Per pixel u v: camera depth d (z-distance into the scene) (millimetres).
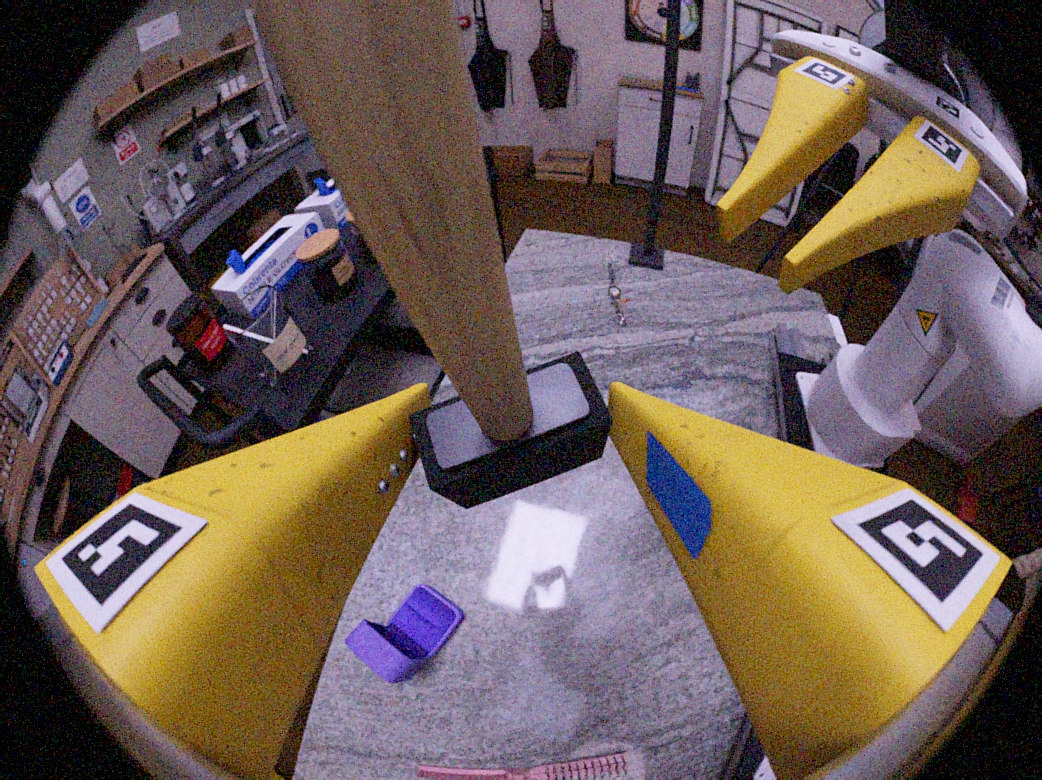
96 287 683
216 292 466
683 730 201
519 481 101
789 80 62
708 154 2122
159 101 666
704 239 1932
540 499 357
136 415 952
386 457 63
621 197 2255
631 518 337
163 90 631
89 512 771
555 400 74
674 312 494
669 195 2284
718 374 428
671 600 285
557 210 2162
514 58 1895
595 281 539
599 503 350
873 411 241
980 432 687
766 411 391
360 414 64
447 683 251
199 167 1224
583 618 285
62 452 614
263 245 550
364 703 230
